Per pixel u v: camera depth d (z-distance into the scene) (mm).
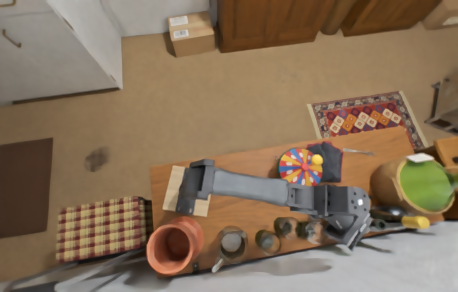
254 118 1809
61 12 1154
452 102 1638
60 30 1209
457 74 1707
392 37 2108
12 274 1424
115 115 1782
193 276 818
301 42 2043
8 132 1714
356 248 796
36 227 1508
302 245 862
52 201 1567
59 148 1686
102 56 1565
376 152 988
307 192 483
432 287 428
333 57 2018
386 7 1796
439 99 1778
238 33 1780
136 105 1815
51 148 1680
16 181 1598
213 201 903
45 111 1776
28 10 1077
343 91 1910
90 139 1715
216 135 1754
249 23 1702
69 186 1602
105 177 1629
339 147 990
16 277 1419
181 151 1706
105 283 963
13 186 1587
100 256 937
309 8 1665
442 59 2045
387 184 833
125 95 1840
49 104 1796
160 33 2046
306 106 1856
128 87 1864
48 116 1764
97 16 1586
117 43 1904
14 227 1505
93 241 890
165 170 937
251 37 1856
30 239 1489
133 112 1795
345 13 1862
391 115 1847
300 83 1923
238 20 1657
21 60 1355
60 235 893
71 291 930
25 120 1748
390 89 1930
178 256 804
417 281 464
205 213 880
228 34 1783
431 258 575
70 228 902
